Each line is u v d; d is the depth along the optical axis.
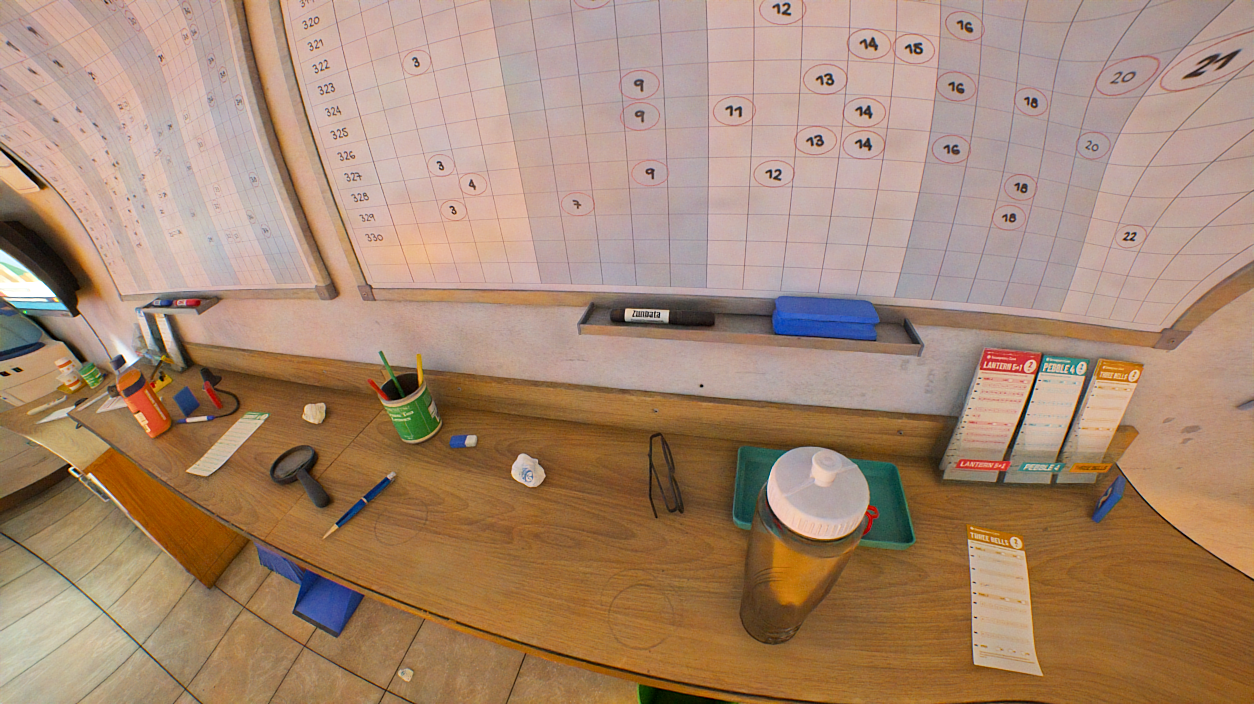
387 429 0.712
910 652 0.343
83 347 1.554
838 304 0.434
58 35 0.493
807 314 0.424
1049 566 0.367
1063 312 0.377
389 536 0.526
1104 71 0.243
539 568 0.477
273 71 0.474
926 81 0.312
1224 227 0.275
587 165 0.446
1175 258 0.296
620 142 0.423
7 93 0.608
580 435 0.660
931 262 0.403
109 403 0.873
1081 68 0.248
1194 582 0.315
